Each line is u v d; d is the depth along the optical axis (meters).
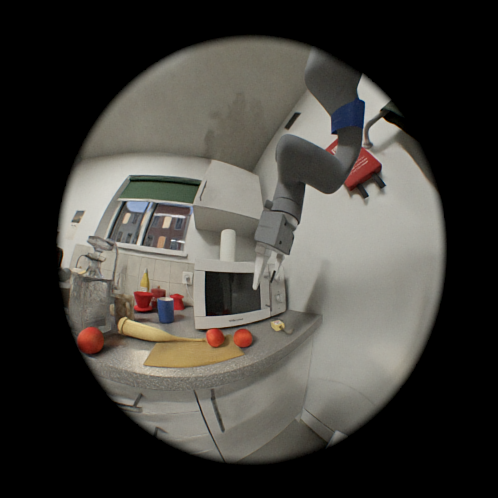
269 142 0.881
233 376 0.103
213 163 0.649
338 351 0.178
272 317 0.409
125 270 0.314
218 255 0.771
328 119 0.187
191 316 0.366
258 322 0.365
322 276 0.358
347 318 0.204
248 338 0.196
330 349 0.213
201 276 0.309
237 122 0.614
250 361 0.137
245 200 0.683
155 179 0.598
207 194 0.539
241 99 0.358
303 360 0.229
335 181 0.095
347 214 0.256
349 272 0.242
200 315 0.264
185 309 0.445
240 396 0.101
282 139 0.088
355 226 0.227
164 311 0.234
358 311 0.173
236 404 0.084
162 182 0.673
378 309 0.107
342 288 0.259
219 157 1.056
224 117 0.532
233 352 0.165
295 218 0.170
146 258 0.445
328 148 0.245
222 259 0.534
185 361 0.100
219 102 0.355
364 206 0.182
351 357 0.120
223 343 0.201
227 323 0.299
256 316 0.360
